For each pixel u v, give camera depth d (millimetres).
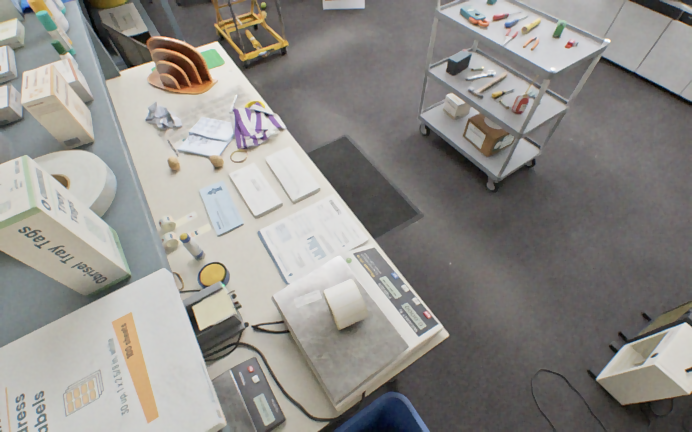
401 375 1546
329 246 1027
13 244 361
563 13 3151
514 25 1716
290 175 1185
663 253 1886
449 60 2013
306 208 1111
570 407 1457
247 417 731
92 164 590
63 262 413
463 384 1519
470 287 1790
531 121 1805
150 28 3041
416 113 2625
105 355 405
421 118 2349
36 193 364
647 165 2277
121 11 2962
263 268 995
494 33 1671
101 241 460
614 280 1797
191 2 3845
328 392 707
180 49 1447
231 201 1132
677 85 2613
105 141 668
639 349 1406
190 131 1321
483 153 2149
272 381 817
